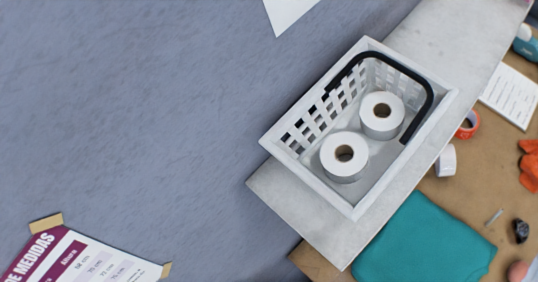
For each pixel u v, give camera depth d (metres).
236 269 0.825
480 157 0.976
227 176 0.568
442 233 0.882
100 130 0.349
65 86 0.292
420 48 0.645
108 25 0.290
